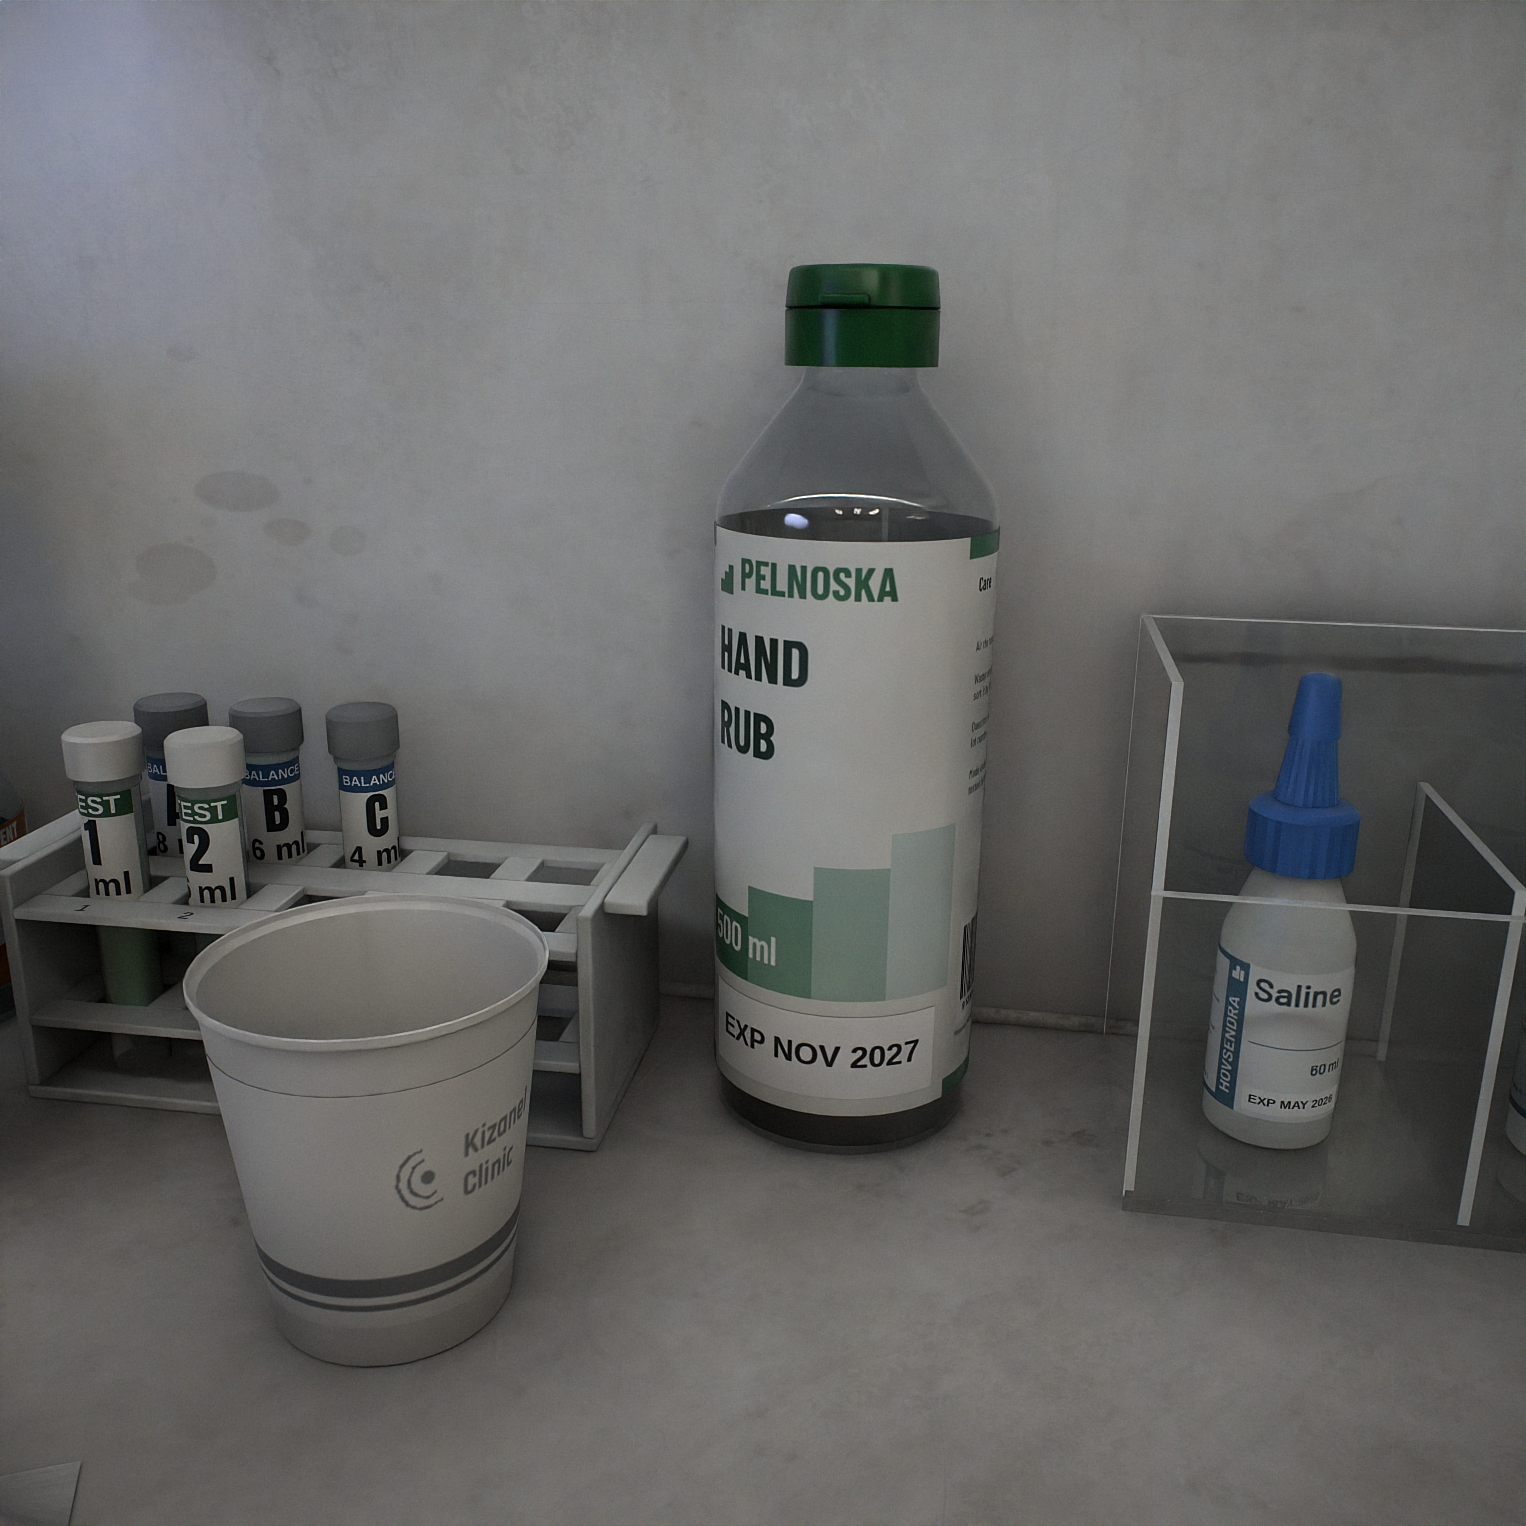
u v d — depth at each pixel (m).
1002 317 0.395
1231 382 0.389
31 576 0.470
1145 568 0.407
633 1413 0.286
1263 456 0.393
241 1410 0.286
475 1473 0.271
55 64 0.420
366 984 0.334
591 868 0.425
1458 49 0.358
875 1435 0.281
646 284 0.409
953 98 0.381
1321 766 0.354
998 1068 0.424
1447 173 0.366
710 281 0.406
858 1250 0.339
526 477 0.431
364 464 0.439
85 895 0.401
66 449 0.455
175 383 0.442
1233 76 0.368
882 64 0.382
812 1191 0.362
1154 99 0.373
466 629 0.449
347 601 0.453
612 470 0.426
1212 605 0.407
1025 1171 0.372
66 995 0.406
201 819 0.383
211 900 0.389
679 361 0.414
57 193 0.431
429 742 0.462
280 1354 0.302
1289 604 0.403
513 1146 0.302
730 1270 0.331
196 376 0.440
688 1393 0.292
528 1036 0.297
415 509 0.440
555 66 0.396
